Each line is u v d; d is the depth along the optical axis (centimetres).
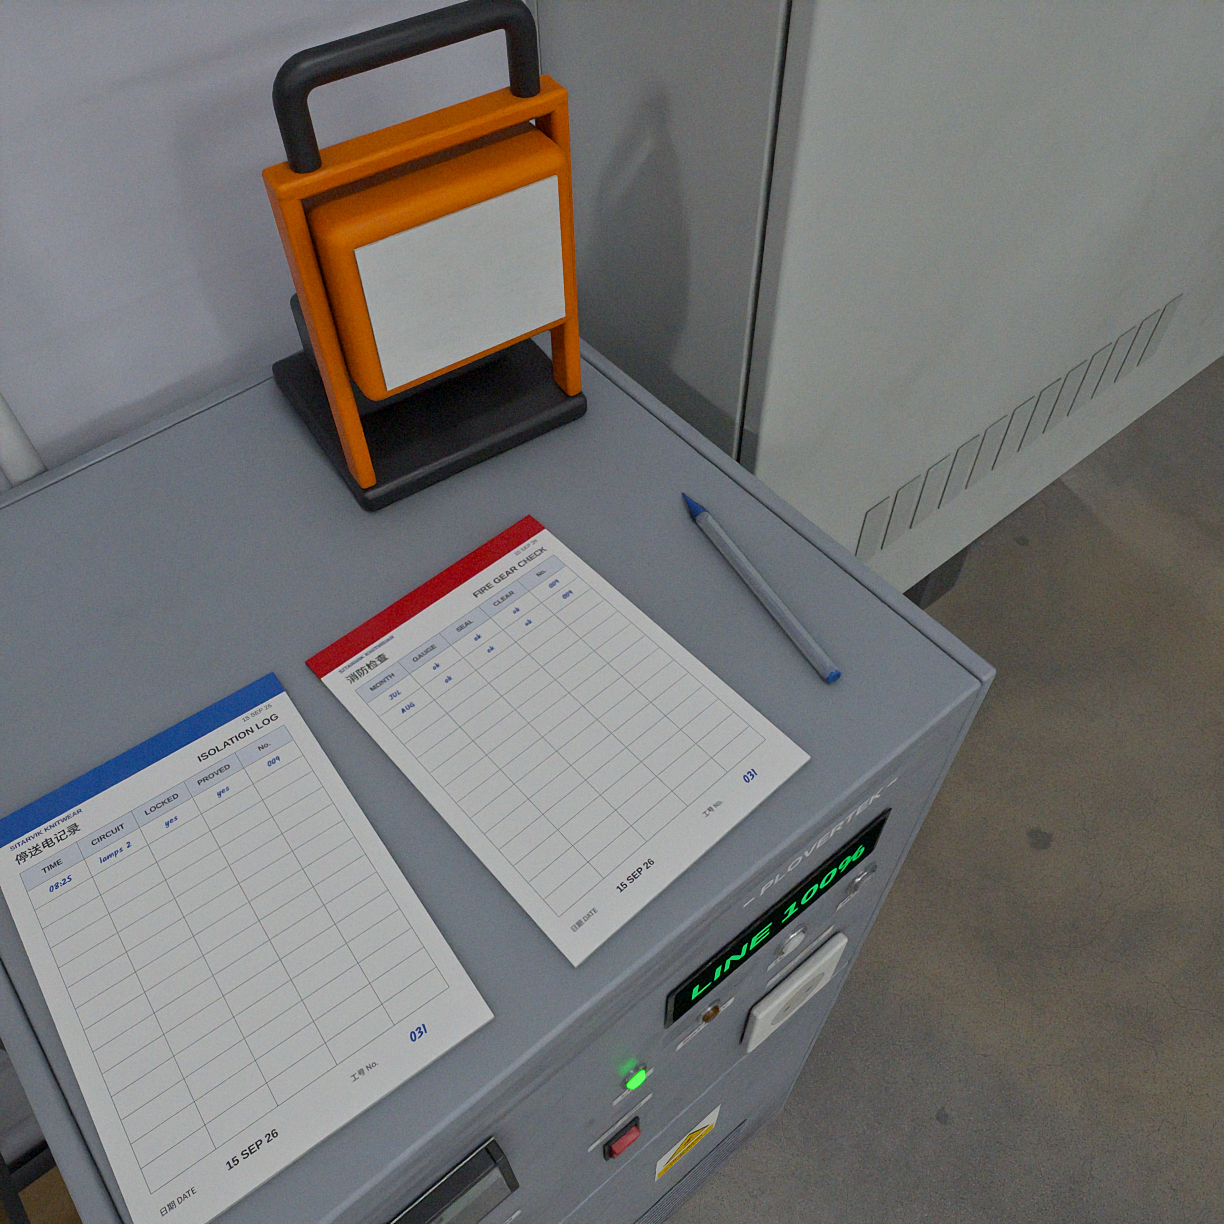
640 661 54.4
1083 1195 127.7
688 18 57.6
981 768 162.3
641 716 52.4
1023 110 68.0
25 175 55.9
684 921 46.5
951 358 84.2
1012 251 79.3
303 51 43.2
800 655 54.7
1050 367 99.0
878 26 54.2
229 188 63.5
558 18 66.4
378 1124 41.8
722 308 68.5
